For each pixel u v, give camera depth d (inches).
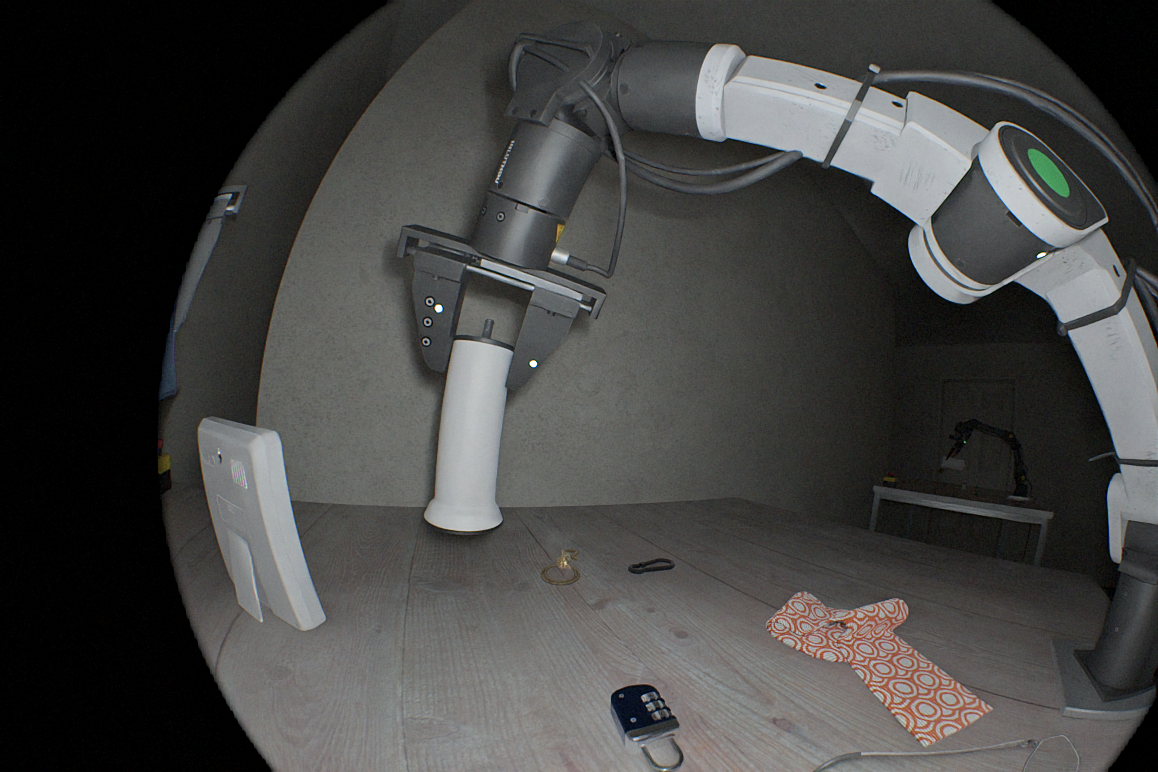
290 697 2.40
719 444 39.71
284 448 12.40
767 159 5.86
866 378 72.66
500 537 15.59
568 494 27.57
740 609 11.76
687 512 27.67
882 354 81.18
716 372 38.40
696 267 35.02
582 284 8.28
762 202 42.37
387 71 18.10
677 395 34.80
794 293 48.89
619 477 30.91
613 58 4.22
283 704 2.07
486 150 18.71
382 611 6.97
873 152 4.43
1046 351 87.04
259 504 3.65
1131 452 3.87
